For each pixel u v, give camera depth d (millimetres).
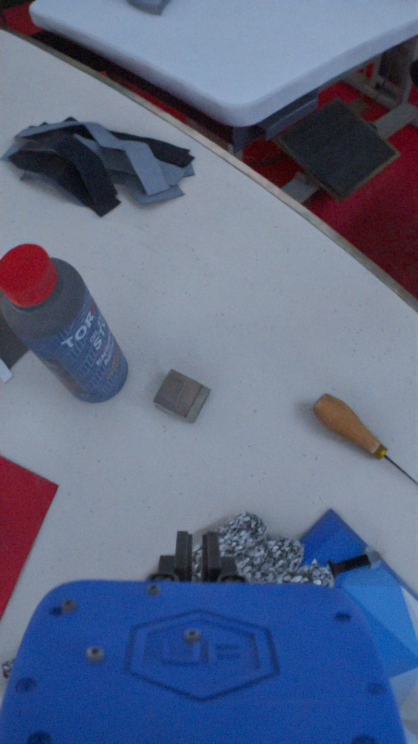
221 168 520
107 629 129
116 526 410
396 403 428
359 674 111
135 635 128
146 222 502
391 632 365
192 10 654
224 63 598
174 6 662
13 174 541
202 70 594
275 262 478
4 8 836
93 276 486
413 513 398
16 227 514
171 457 426
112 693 102
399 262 1336
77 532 410
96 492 420
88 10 678
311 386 438
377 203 1405
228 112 579
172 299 472
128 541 406
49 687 103
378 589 378
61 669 110
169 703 99
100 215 504
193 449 427
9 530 410
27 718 91
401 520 397
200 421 434
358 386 435
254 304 465
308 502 407
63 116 568
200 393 432
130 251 492
